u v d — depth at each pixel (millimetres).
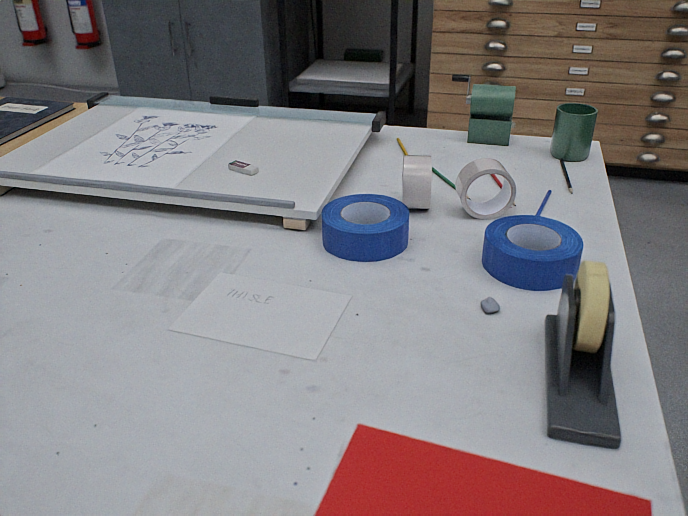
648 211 2733
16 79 4573
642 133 2859
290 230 1082
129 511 608
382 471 644
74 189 1150
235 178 1166
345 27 3812
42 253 1026
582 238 1046
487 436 683
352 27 3801
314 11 3809
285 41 3187
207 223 1107
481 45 2840
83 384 761
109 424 705
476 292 916
